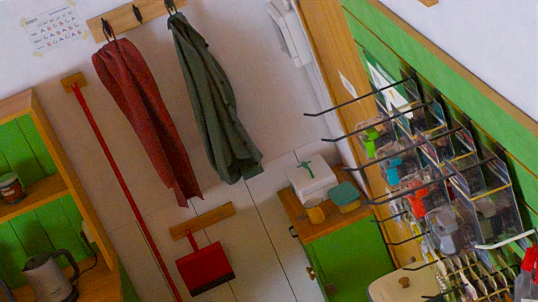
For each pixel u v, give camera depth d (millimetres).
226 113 4446
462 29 1855
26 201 4374
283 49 4264
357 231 4337
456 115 2085
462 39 1883
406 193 1858
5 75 4372
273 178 4757
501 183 1884
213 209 4743
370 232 4350
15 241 4605
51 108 4454
